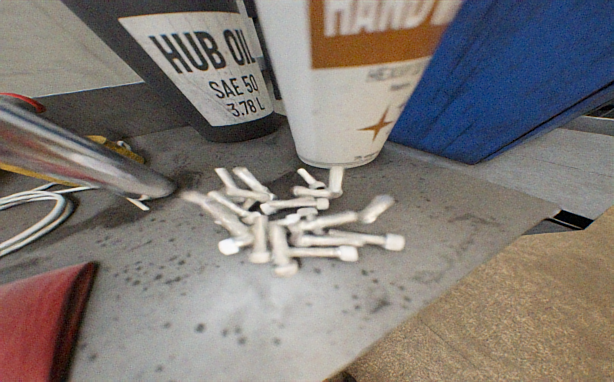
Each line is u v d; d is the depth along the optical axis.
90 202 0.181
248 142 0.262
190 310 0.098
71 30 0.207
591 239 0.853
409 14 0.067
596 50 0.152
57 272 0.112
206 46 0.150
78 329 0.095
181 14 0.128
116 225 0.153
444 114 0.277
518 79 0.196
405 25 0.070
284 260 0.099
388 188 0.160
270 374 0.076
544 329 0.623
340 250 0.103
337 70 0.087
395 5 0.064
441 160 0.328
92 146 0.116
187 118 0.229
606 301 0.668
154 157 0.249
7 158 0.094
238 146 0.254
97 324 0.096
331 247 0.110
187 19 0.132
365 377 0.571
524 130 0.225
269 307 0.096
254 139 0.269
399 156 0.200
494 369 0.561
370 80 0.092
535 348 0.589
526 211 0.129
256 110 0.228
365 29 0.070
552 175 0.273
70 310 0.101
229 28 0.151
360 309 0.092
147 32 0.133
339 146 0.148
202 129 0.245
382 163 0.192
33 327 0.087
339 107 0.109
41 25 0.196
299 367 0.077
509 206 0.134
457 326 0.648
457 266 0.104
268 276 0.108
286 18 0.074
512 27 0.173
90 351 0.087
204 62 0.159
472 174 0.291
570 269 0.761
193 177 0.201
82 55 0.227
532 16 0.161
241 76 0.185
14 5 0.179
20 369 0.077
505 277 0.758
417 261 0.108
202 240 0.133
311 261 0.114
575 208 0.224
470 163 0.308
